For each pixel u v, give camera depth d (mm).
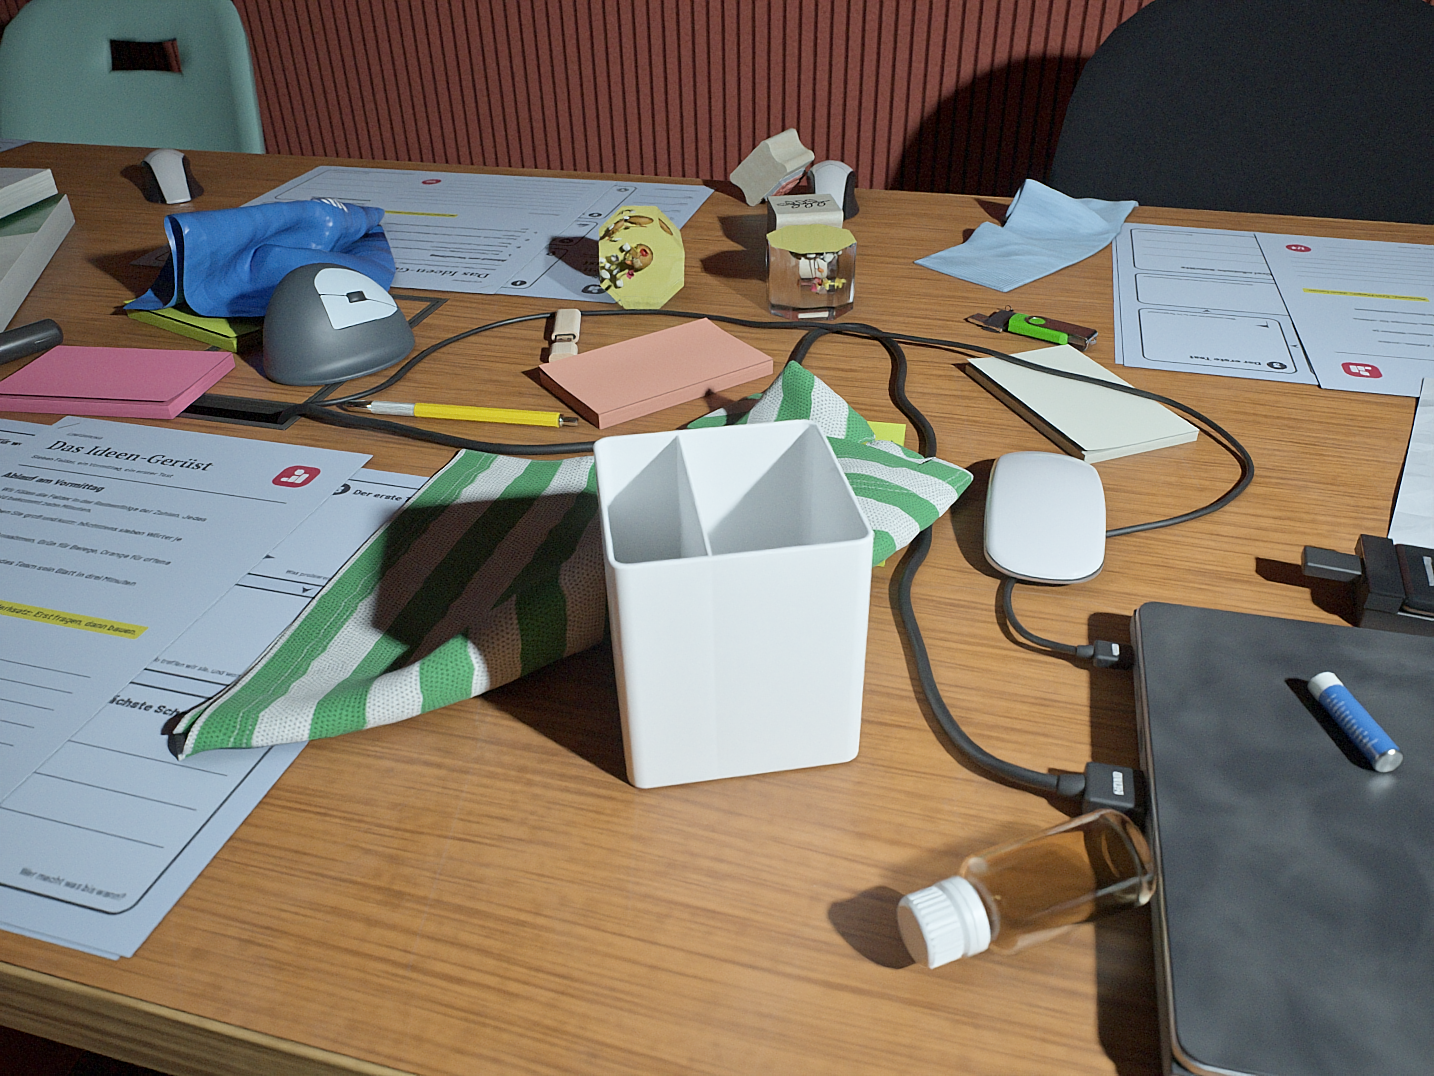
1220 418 645
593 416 647
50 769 420
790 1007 333
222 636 487
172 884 374
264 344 701
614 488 436
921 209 985
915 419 643
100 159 1180
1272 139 1196
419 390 693
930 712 441
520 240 925
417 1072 318
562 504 572
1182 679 424
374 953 351
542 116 2136
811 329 764
